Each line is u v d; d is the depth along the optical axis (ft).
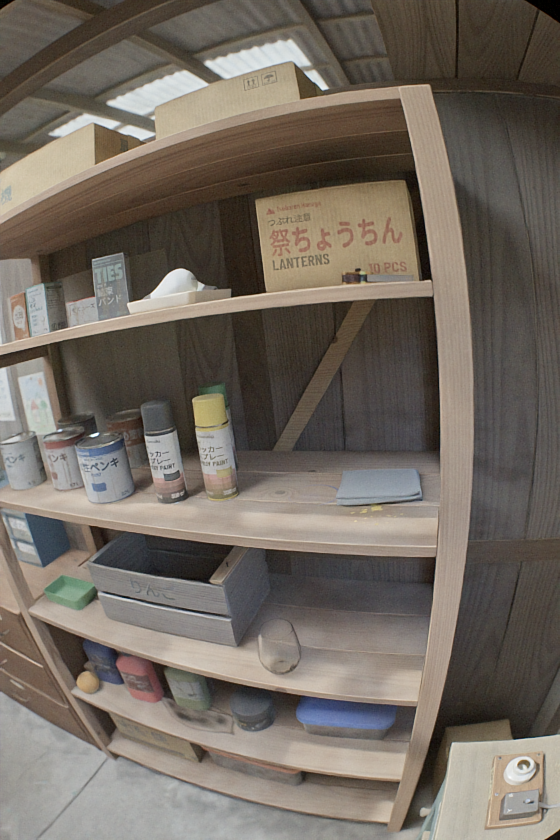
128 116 6.695
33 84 3.555
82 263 3.853
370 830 3.109
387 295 1.767
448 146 2.531
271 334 3.439
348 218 2.102
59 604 3.716
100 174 2.065
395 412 3.276
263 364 3.524
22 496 3.232
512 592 3.315
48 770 3.956
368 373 3.264
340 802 3.347
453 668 3.738
